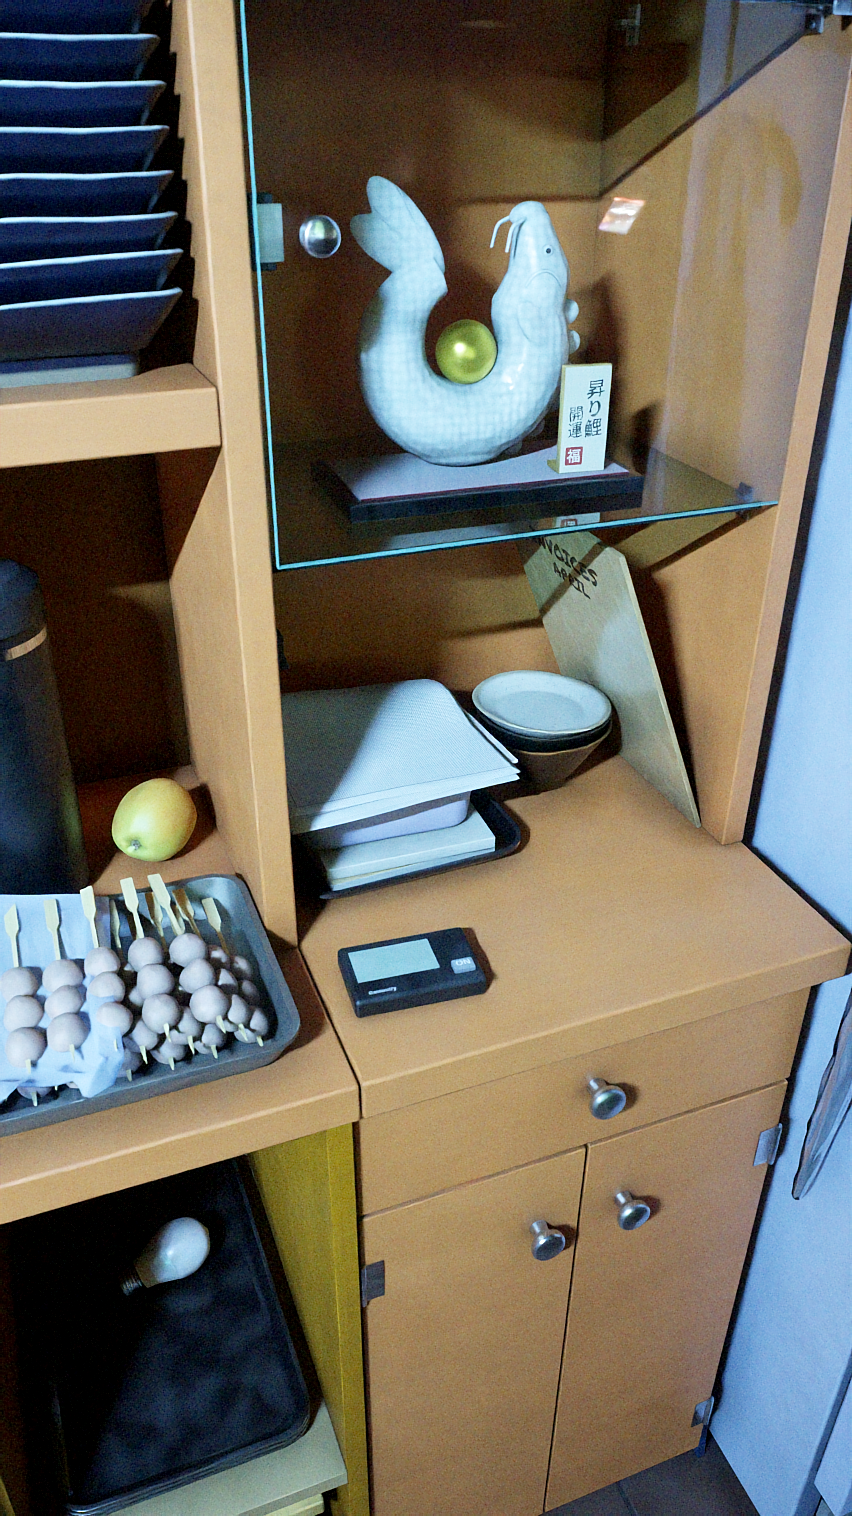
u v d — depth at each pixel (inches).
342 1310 35.78
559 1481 48.03
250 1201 50.85
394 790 35.55
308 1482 40.42
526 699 42.21
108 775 42.94
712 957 34.17
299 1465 40.93
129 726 42.28
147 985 30.04
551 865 38.24
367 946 33.59
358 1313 36.17
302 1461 41.05
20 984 29.91
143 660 41.21
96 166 23.77
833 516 34.66
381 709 38.75
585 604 38.63
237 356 25.46
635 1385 46.21
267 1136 29.40
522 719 40.75
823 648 36.24
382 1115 32.41
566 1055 32.24
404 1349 38.71
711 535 36.40
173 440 25.89
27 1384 43.49
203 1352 44.03
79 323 24.97
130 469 37.74
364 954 33.25
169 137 25.80
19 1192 27.23
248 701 29.83
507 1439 44.52
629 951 34.41
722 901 36.54
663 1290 43.20
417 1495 44.12
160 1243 45.90
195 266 25.65
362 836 37.18
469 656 46.28
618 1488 53.38
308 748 37.44
